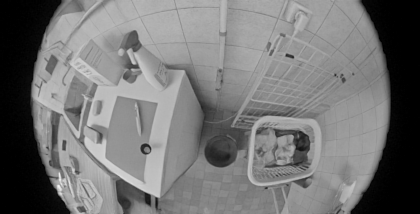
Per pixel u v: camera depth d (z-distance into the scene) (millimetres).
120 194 834
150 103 386
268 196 846
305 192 566
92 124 362
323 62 293
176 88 403
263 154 573
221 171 1010
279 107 903
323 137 645
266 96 741
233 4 222
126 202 719
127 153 317
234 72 545
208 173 1008
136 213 734
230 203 859
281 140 565
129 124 360
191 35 357
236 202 859
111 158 298
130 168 288
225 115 1217
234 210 816
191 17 282
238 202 857
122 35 339
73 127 344
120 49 173
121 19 254
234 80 620
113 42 372
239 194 897
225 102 1006
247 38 332
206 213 815
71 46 276
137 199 844
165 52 462
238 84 655
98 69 290
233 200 873
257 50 374
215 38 359
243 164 1023
